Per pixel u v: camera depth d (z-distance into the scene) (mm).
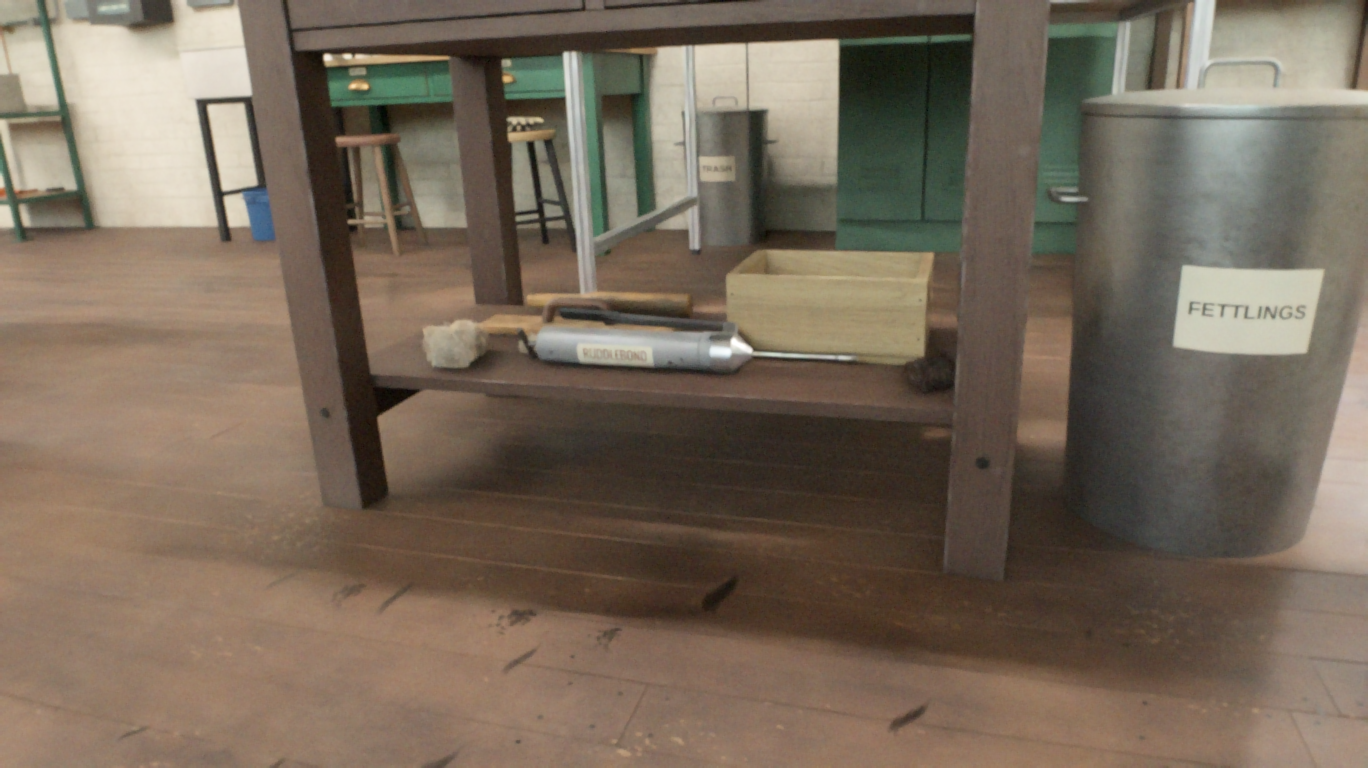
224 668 1026
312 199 1255
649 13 1057
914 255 1504
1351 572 1128
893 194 3226
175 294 3040
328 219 1289
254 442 1702
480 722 926
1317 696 909
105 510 1434
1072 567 1173
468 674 1003
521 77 3276
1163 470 1169
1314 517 1271
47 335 2562
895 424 1675
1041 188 3083
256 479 1535
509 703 954
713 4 1034
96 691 988
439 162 4177
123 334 2537
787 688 962
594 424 1730
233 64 3791
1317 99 989
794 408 1235
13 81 4450
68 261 3797
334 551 1284
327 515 1394
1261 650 987
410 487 1485
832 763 853
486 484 1486
